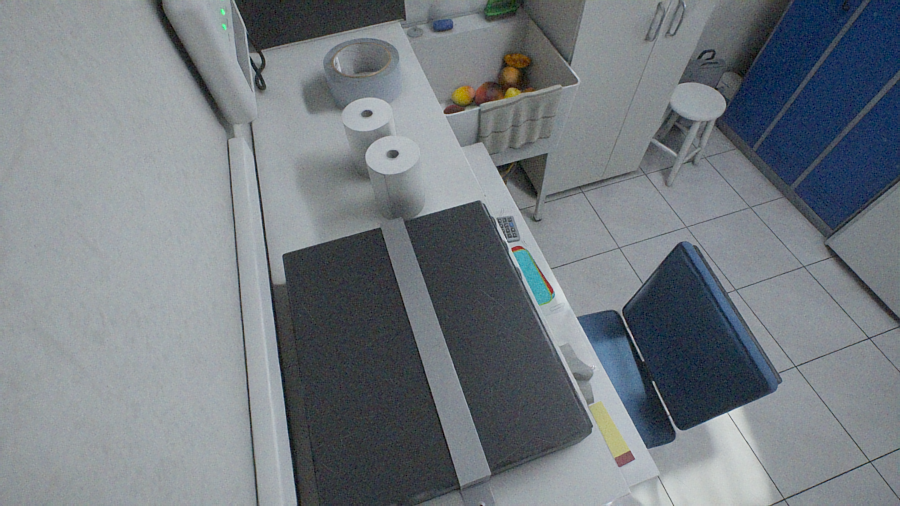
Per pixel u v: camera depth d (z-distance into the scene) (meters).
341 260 0.435
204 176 0.376
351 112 0.507
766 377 0.980
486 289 0.415
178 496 0.210
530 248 1.364
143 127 0.289
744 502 1.628
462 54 1.879
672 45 1.781
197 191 0.350
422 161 0.573
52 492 0.145
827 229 2.221
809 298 2.073
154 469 0.199
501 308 0.404
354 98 0.613
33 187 0.176
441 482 0.327
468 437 0.342
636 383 1.407
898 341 1.952
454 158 0.575
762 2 2.364
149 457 0.198
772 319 2.019
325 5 0.689
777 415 1.792
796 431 1.757
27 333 0.153
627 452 1.037
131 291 0.222
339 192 0.547
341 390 0.366
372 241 0.447
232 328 0.339
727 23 2.405
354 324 0.398
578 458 0.379
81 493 0.156
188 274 0.291
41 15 0.215
